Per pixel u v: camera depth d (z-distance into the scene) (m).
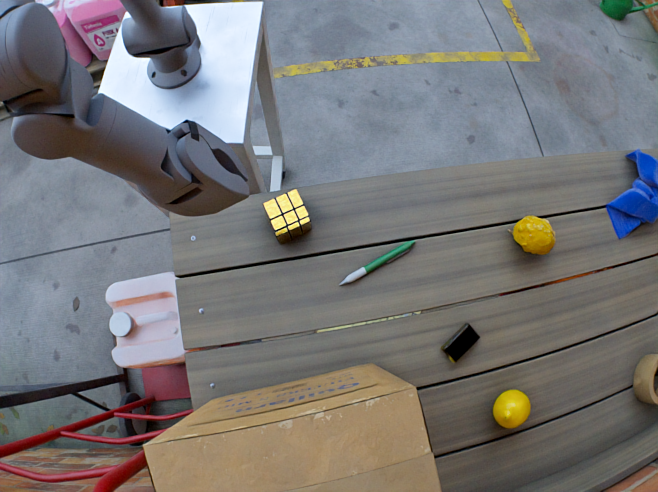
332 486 0.314
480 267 0.632
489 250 0.638
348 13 1.744
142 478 0.963
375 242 0.636
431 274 0.627
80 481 0.919
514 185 0.663
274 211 0.580
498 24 1.770
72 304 1.438
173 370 1.397
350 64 1.678
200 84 0.655
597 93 1.713
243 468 0.315
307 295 0.616
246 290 0.615
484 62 1.711
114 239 1.496
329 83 1.655
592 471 0.512
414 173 0.661
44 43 0.208
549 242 0.571
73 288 1.451
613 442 0.572
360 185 0.654
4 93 0.210
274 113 1.075
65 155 0.292
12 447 0.575
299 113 1.621
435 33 1.735
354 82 1.660
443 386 0.592
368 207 0.647
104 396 1.371
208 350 0.596
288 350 0.599
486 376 0.596
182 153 0.372
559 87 1.704
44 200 1.522
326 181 1.563
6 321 1.410
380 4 1.763
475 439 0.576
